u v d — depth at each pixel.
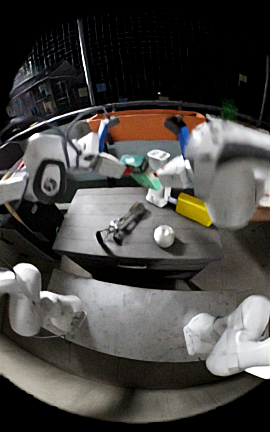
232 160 0.120
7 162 0.552
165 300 0.574
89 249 0.622
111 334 0.482
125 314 0.545
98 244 0.636
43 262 1.158
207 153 0.133
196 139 0.143
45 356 0.572
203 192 0.190
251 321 0.191
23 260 1.168
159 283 1.005
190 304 0.546
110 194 0.839
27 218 0.779
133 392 0.388
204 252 0.567
